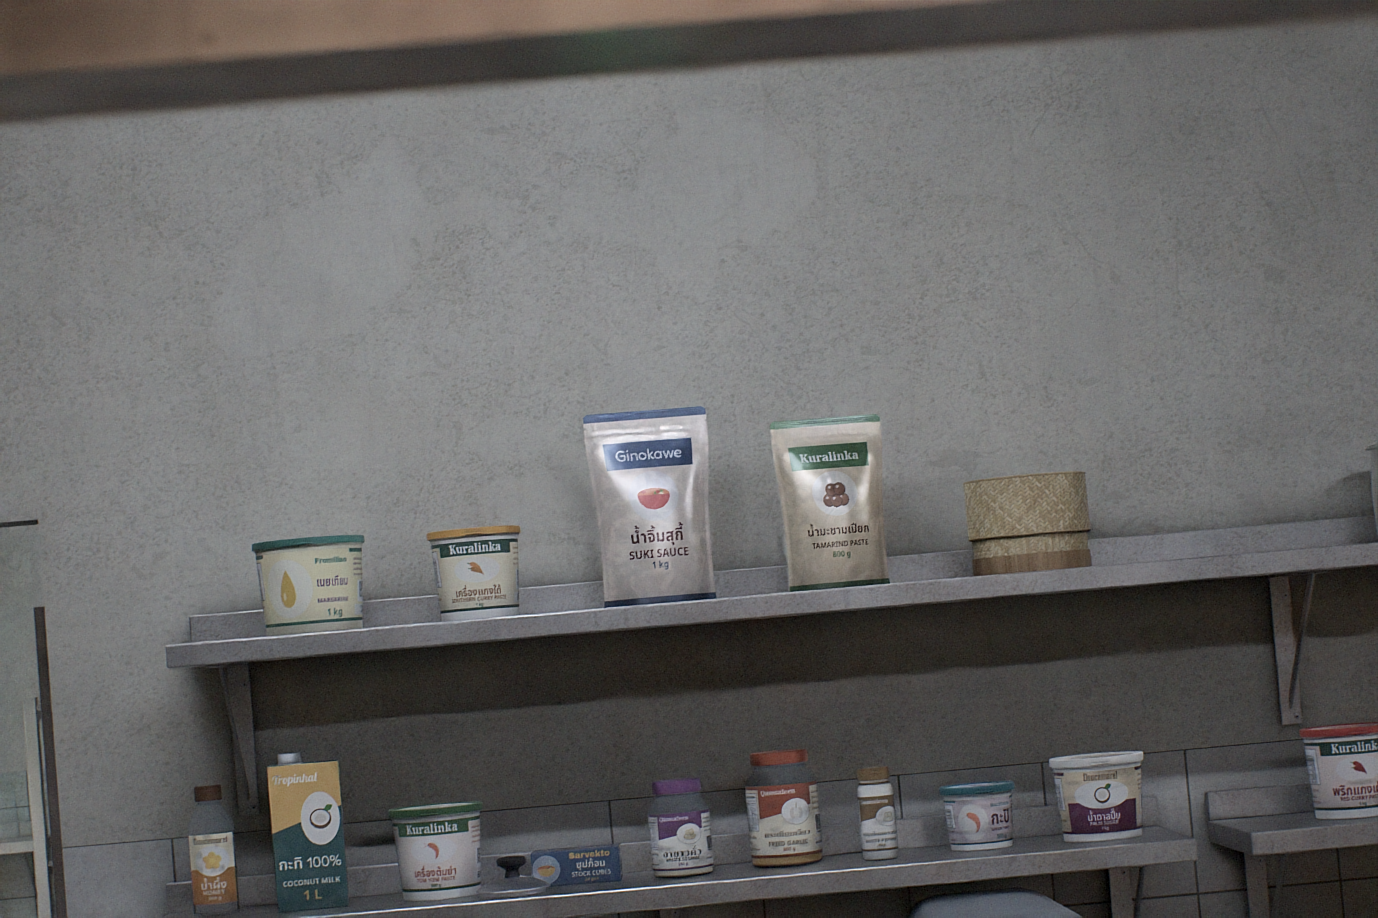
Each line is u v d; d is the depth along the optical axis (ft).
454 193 13.200
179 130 13.175
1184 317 13.279
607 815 13.053
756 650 13.120
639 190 13.229
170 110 2.253
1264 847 12.251
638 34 2.135
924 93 13.301
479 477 13.125
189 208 13.155
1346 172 13.345
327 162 13.189
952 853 12.514
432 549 12.581
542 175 13.218
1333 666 13.205
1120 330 13.265
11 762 26.338
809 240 13.242
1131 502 13.219
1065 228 13.285
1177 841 12.240
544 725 13.068
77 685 13.008
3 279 13.107
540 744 13.062
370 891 12.912
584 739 13.070
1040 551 12.472
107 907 12.953
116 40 2.088
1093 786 12.457
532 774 13.053
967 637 13.156
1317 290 13.307
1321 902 13.138
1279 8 2.239
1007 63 13.322
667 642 13.109
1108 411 13.241
